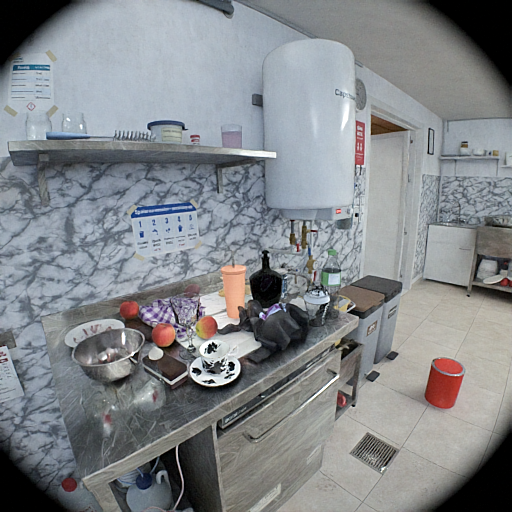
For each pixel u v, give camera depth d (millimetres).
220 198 1317
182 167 1162
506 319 2528
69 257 933
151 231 1119
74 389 619
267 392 784
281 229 1643
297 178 1160
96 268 1002
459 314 2743
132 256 1086
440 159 3626
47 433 947
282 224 1641
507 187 3135
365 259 3894
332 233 2020
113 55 898
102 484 419
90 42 837
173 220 1175
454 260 3435
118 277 1062
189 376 675
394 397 1697
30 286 862
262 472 825
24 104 754
